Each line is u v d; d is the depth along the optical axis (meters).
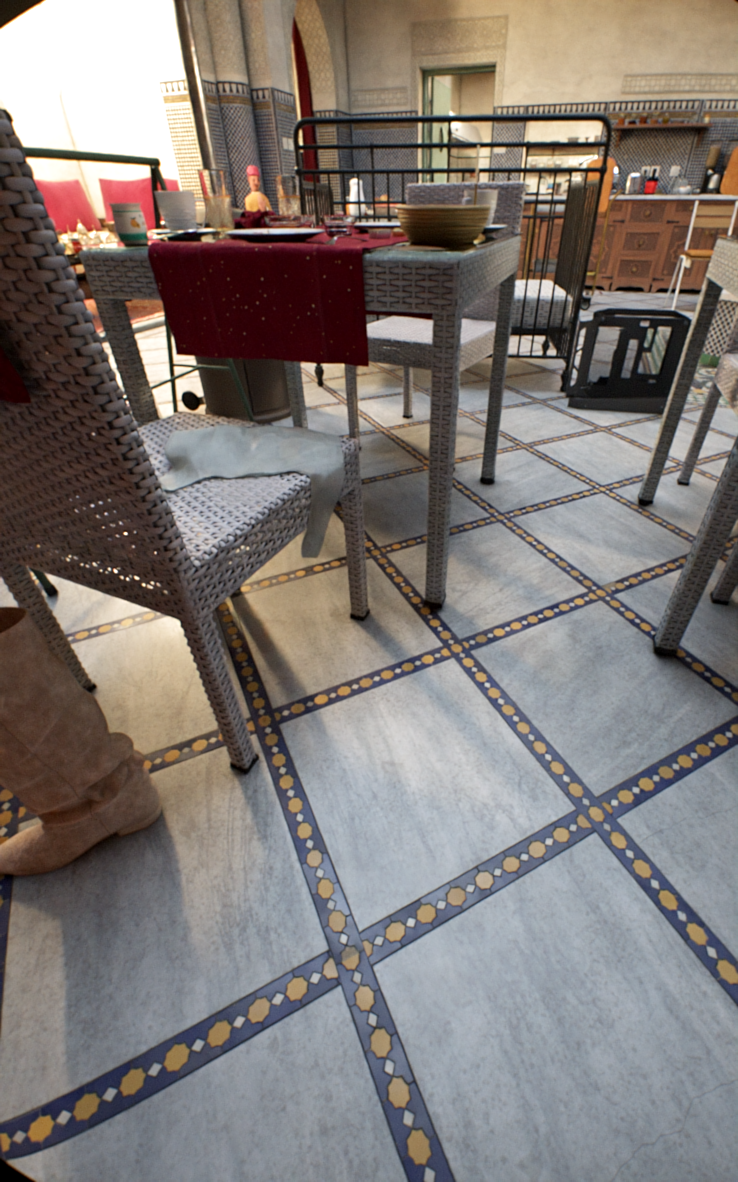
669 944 0.691
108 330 1.090
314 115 5.851
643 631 1.200
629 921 0.714
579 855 0.788
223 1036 0.619
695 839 0.806
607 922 0.714
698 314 1.338
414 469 1.934
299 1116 0.563
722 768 0.907
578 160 9.853
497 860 0.785
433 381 0.933
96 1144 0.542
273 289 0.917
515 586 1.344
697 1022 0.623
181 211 1.083
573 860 0.783
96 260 1.002
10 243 0.402
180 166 4.700
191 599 0.665
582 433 2.229
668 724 0.985
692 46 4.846
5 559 0.840
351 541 1.102
